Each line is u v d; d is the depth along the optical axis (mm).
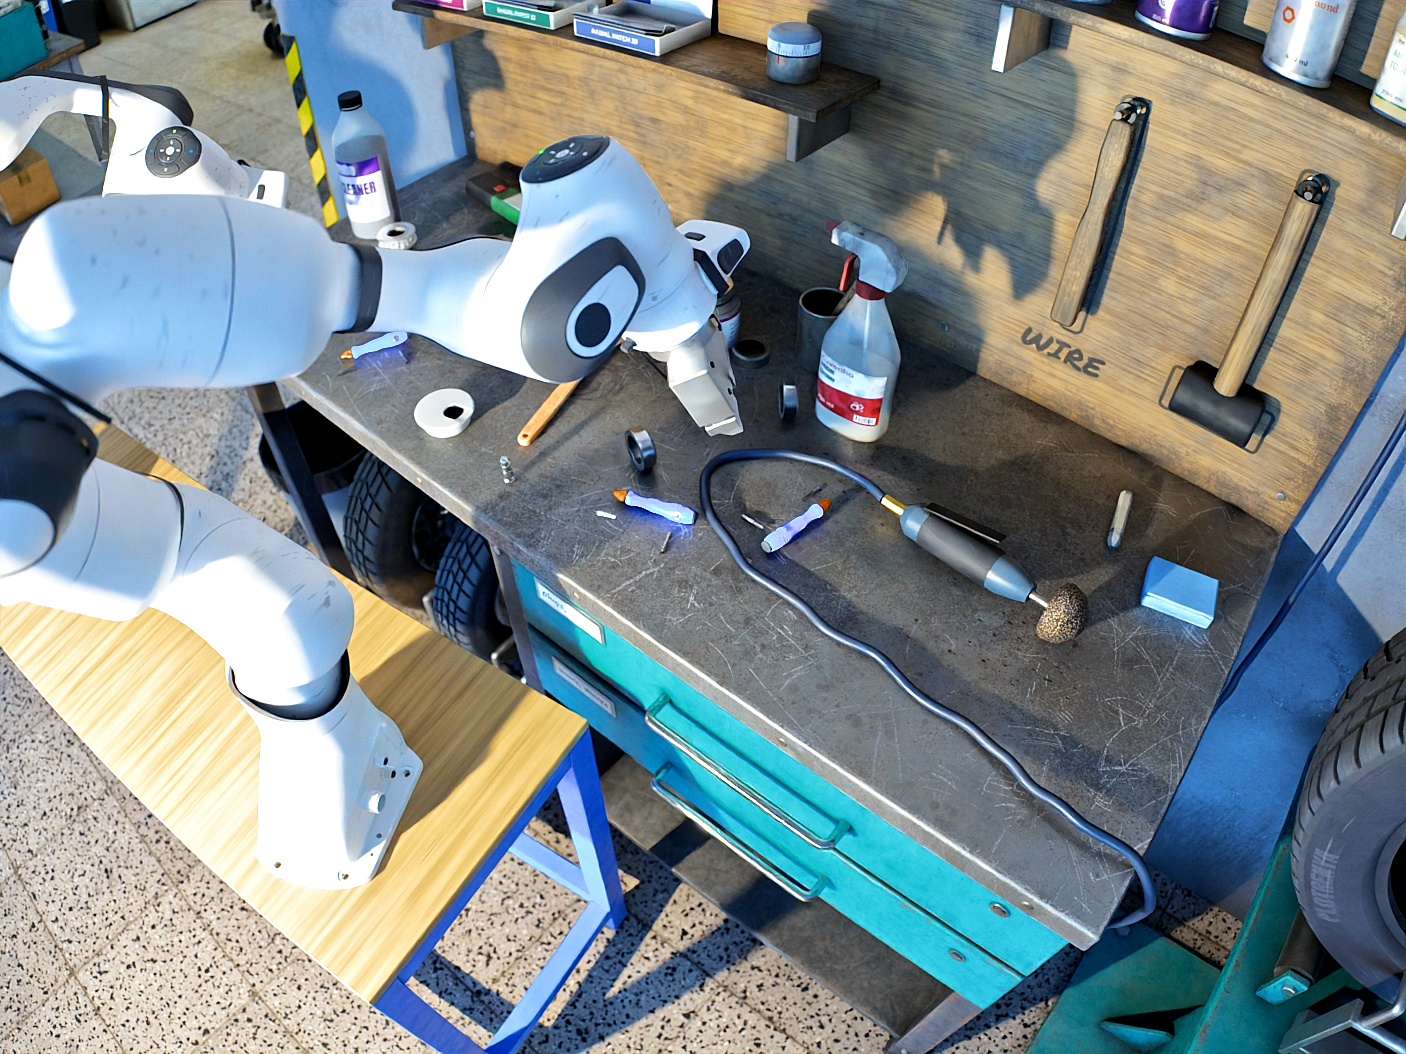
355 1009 1426
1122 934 1476
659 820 1564
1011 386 1161
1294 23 604
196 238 418
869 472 1068
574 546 996
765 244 1302
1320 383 860
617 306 637
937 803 790
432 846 907
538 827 1677
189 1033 1363
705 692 904
